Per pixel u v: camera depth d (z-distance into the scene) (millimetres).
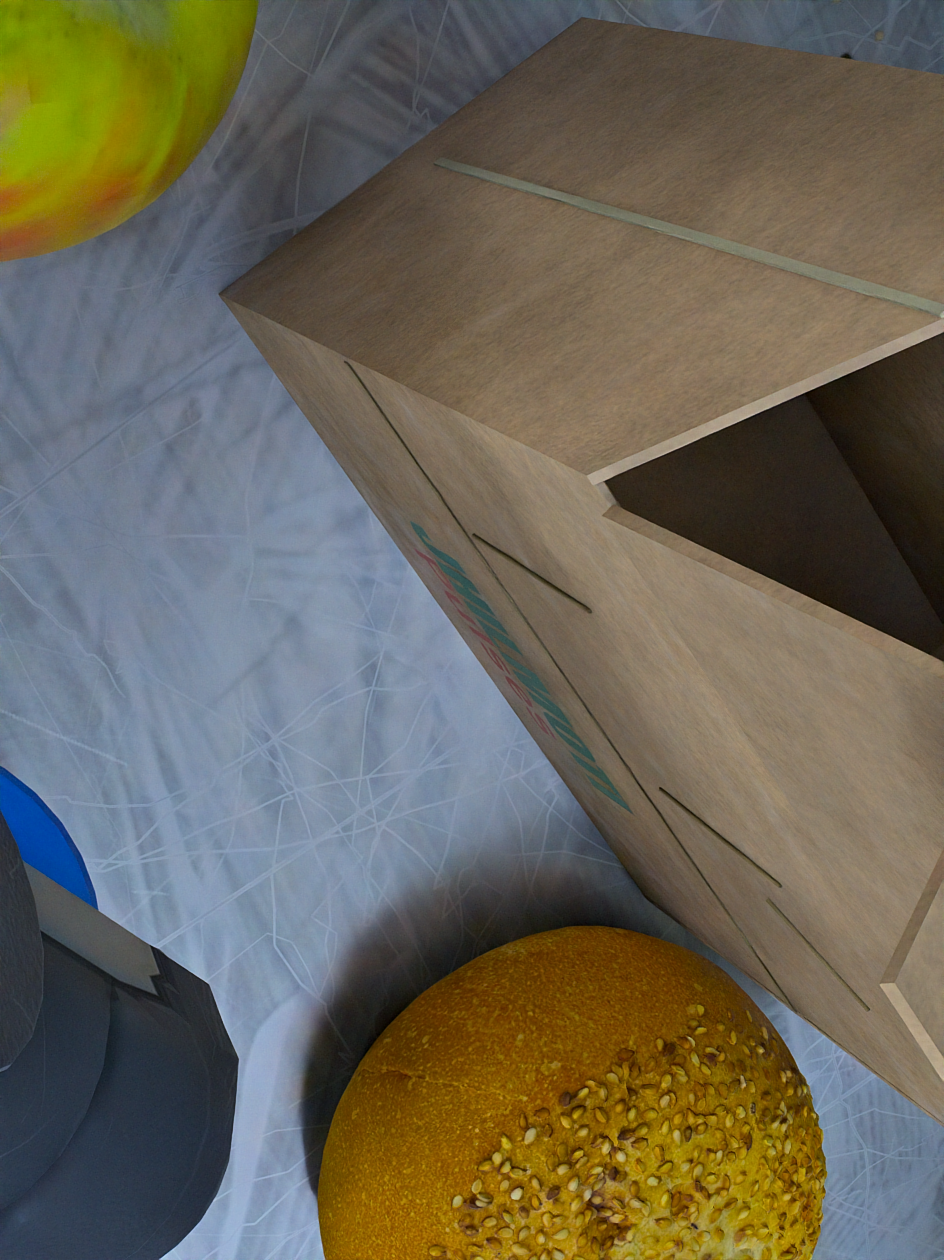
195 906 370
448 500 317
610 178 308
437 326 301
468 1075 365
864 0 374
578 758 361
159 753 362
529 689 358
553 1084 365
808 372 246
